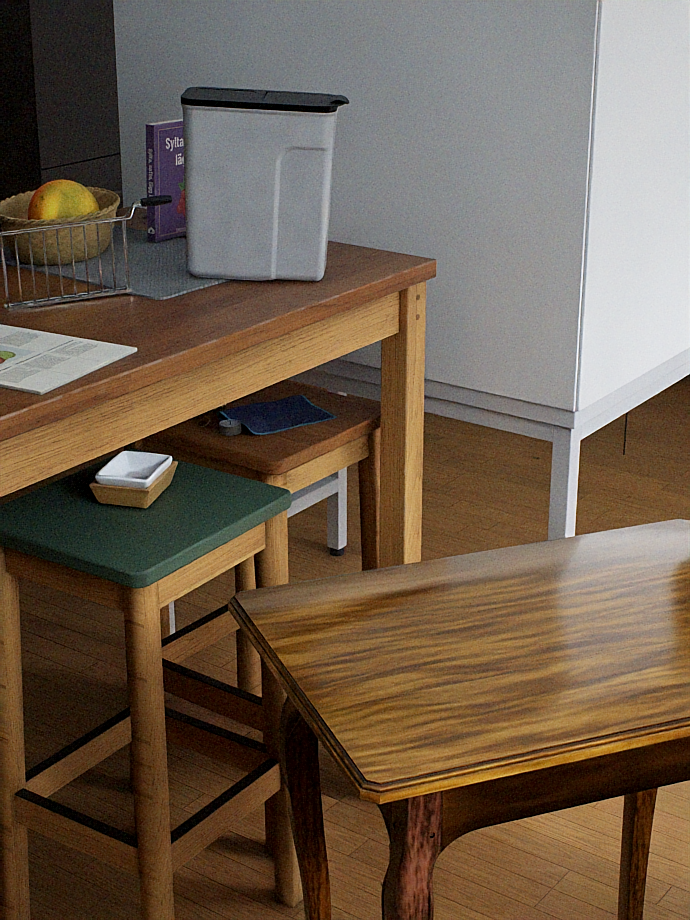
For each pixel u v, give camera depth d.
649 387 2.966
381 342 2.686
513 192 2.641
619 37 2.528
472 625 2.037
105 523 2.339
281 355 2.400
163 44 2.991
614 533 2.310
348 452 2.776
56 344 2.177
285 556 2.670
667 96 2.722
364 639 2.001
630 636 2.010
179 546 2.263
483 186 2.672
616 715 1.828
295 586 2.143
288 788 2.181
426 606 2.088
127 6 3.016
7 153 4.154
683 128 2.804
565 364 2.680
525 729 1.799
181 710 3.318
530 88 2.566
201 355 2.199
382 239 2.827
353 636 2.008
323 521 4.242
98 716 3.295
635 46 2.582
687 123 2.813
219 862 2.825
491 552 2.247
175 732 2.742
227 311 2.350
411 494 2.769
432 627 2.032
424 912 1.824
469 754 1.749
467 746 1.765
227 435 2.685
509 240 2.673
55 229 2.539
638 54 2.597
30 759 3.140
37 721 3.275
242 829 2.919
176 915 2.685
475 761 1.736
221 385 2.296
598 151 2.553
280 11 2.811
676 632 2.021
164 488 2.449
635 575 2.178
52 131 4.334
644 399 2.959
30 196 2.720
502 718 1.821
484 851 2.858
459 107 2.654
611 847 2.870
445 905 2.712
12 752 2.487
